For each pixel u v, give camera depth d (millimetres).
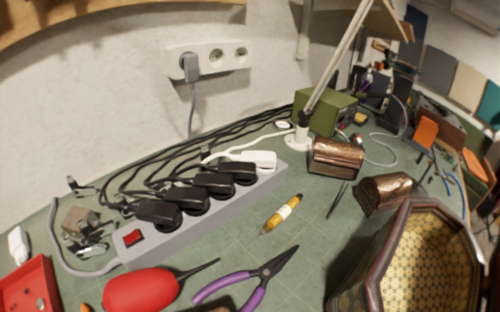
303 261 226
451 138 498
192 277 200
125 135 338
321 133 473
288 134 464
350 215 286
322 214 288
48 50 148
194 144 414
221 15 335
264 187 295
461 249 138
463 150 1576
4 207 155
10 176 161
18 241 134
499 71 787
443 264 164
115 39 228
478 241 951
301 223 274
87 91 239
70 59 187
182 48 294
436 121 535
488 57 865
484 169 1259
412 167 405
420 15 1384
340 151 329
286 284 201
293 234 259
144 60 289
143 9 229
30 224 189
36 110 176
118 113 305
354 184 346
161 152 379
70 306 124
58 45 158
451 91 1576
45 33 128
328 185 341
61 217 224
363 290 116
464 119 1502
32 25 93
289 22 468
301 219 280
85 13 150
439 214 179
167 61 310
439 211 179
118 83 276
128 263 169
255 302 173
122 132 330
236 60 408
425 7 1304
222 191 251
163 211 205
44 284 125
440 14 1182
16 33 76
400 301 141
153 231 204
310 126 491
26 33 91
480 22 671
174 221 203
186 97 398
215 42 332
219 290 191
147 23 250
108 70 250
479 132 1339
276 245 244
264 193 306
